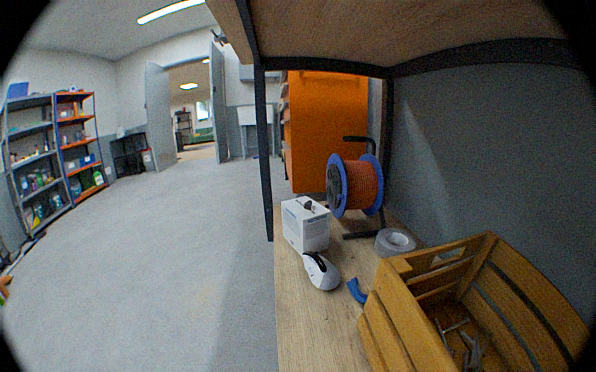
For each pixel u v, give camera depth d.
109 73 1.899
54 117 0.821
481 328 0.226
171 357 0.357
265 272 0.734
